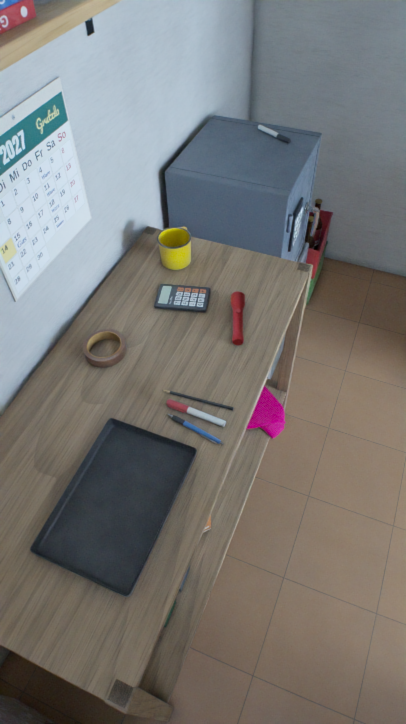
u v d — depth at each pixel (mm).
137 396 1071
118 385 1091
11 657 1412
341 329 2193
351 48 1750
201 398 1063
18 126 857
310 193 1699
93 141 1094
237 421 1025
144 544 866
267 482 1746
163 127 1389
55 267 1103
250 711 1316
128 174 1285
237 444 991
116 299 1263
